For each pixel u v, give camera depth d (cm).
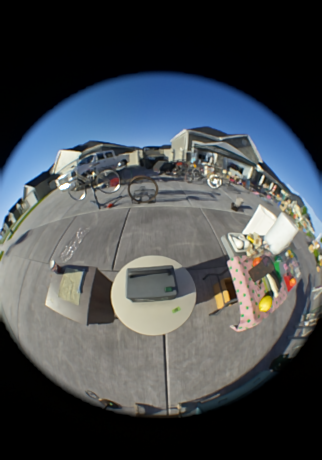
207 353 54.7
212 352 54.3
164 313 44.5
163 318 42.8
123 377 32.6
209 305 92.4
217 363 41.9
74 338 53.1
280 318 47.8
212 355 51.5
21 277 70.7
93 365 34.9
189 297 49.9
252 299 31.0
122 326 77.6
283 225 34.2
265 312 24.3
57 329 50.8
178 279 56.9
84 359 36.9
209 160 782.0
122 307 45.5
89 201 257.7
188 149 681.6
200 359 50.8
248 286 35.7
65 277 49.8
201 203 235.0
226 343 58.1
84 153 570.4
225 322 76.2
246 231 141.0
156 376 38.3
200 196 265.1
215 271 119.5
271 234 47.8
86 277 52.5
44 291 79.4
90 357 42.2
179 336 72.5
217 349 55.6
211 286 107.0
